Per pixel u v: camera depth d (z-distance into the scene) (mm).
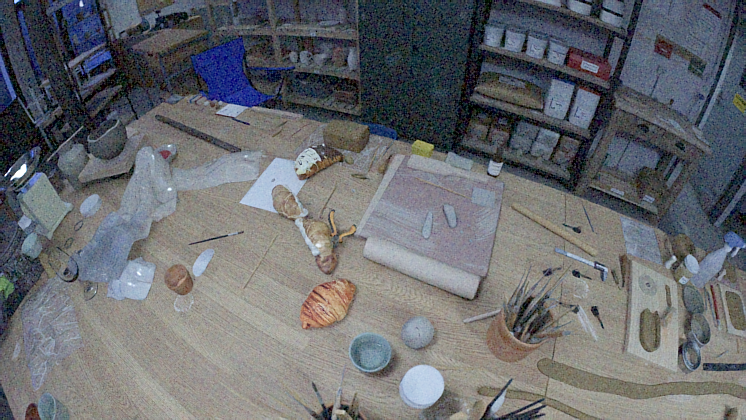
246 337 670
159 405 530
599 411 504
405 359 641
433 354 646
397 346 662
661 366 528
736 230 1751
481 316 692
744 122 1331
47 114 2093
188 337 658
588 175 1978
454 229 866
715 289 657
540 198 978
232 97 2362
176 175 1087
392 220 892
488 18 1938
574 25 1683
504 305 571
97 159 1051
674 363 519
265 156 1144
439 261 749
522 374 597
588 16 1329
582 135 1834
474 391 582
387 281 780
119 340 626
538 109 2002
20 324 578
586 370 580
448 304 731
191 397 556
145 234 882
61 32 2547
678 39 1257
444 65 1943
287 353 648
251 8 2729
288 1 2532
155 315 690
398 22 1857
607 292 719
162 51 1924
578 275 761
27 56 2148
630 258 791
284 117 1340
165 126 1371
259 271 799
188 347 640
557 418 514
